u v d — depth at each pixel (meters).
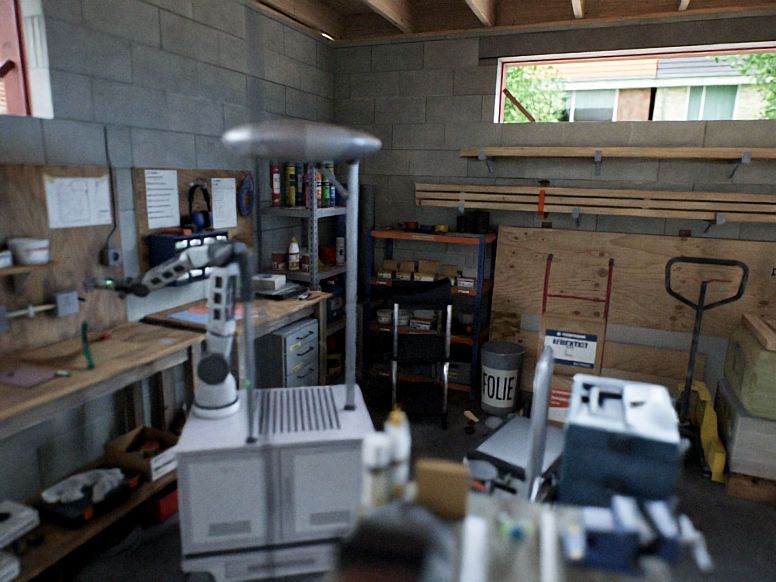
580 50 3.527
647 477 1.386
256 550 2.014
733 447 2.727
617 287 3.576
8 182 2.018
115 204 2.459
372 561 0.688
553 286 3.739
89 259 2.375
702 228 3.437
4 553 1.779
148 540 2.291
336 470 1.998
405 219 4.249
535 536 1.121
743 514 2.571
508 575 1.009
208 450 1.881
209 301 2.075
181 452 1.862
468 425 3.431
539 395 1.498
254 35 0.767
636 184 3.546
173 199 2.796
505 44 3.705
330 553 2.062
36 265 2.005
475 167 3.949
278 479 1.960
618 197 3.514
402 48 3.996
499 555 1.062
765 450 2.655
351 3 3.901
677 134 3.399
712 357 3.342
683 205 3.087
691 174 3.410
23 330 2.132
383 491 1.148
